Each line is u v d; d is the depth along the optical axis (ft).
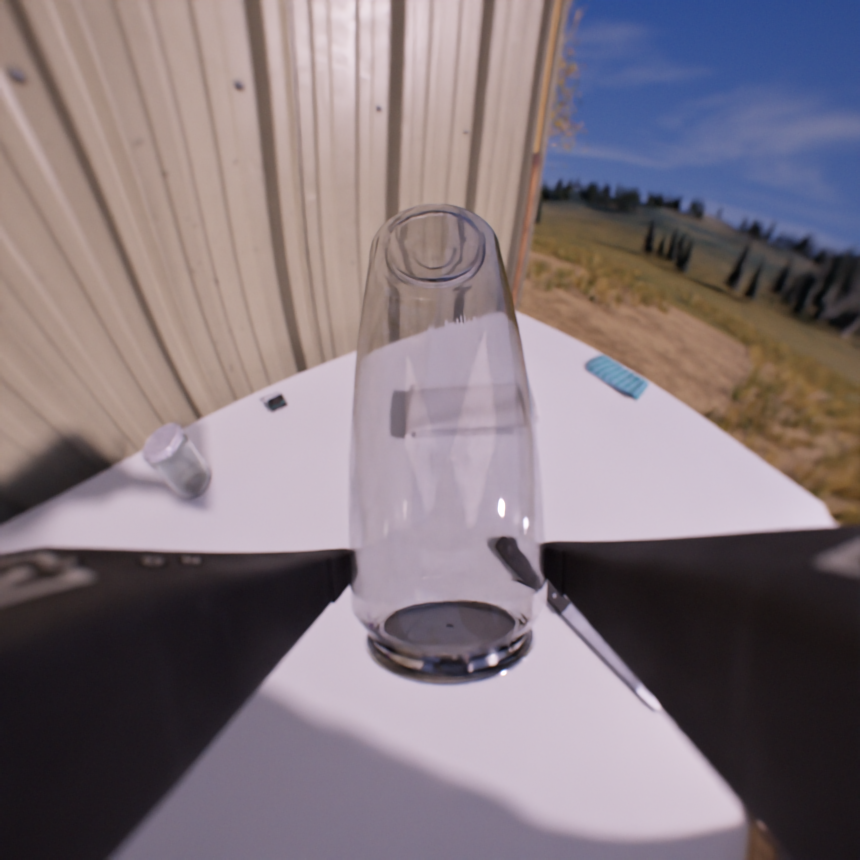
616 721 0.522
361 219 1.836
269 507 1.147
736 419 6.636
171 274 1.125
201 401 1.635
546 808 0.359
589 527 1.165
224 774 0.355
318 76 0.915
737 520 1.104
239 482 1.222
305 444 1.462
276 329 1.921
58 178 0.476
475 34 1.141
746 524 1.074
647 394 2.104
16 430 0.704
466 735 0.542
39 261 0.564
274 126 0.952
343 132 1.277
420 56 1.114
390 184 1.759
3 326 0.536
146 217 0.838
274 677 0.617
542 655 0.747
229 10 0.483
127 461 1.172
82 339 0.867
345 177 1.530
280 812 0.319
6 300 0.516
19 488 0.774
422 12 0.886
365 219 1.857
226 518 1.060
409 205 2.030
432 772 0.451
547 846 0.287
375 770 0.444
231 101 0.765
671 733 0.452
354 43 0.872
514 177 2.529
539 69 1.588
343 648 0.747
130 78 0.449
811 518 1.032
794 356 18.394
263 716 0.509
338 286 2.087
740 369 10.831
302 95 0.957
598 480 1.381
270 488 1.225
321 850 0.270
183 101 0.634
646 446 1.598
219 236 1.221
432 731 0.551
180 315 1.295
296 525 1.102
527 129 2.112
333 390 1.837
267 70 0.725
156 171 0.752
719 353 12.189
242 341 1.759
